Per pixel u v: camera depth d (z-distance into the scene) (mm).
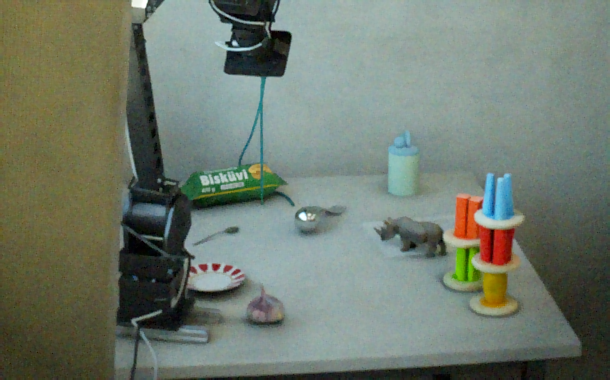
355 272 2564
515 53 3120
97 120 793
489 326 2351
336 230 2751
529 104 3148
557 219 3214
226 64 2727
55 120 786
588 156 3188
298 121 3108
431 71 3111
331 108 3108
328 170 3138
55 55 778
